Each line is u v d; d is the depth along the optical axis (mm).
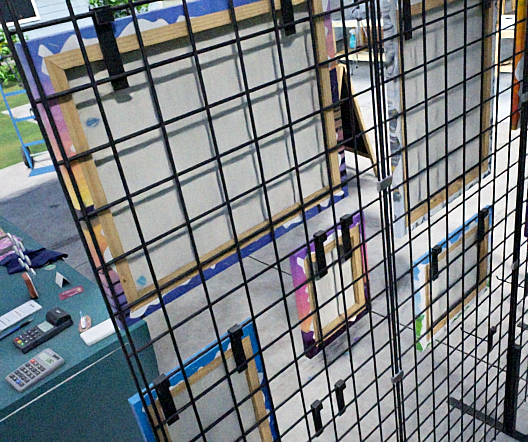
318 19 887
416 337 1431
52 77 629
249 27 819
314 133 974
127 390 1794
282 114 910
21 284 2095
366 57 7551
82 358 1628
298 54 899
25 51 588
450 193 1327
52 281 2076
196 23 738
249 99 811
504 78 6020
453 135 1299
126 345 1717
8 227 2619
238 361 958
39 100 616
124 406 1819
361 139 4095
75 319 1820
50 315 1775
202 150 819
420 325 1399
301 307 1052
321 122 979
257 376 1011
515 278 1705
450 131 1285
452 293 1510
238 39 771
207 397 960
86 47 647
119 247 746
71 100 651
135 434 1935
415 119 1175
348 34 10107
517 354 1825
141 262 797
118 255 748
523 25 1359
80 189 687
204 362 909
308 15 892
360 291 1171
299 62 905
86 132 691
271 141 909
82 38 640
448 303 1432
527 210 1703
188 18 709
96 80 682
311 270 1014
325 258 1051
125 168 740
